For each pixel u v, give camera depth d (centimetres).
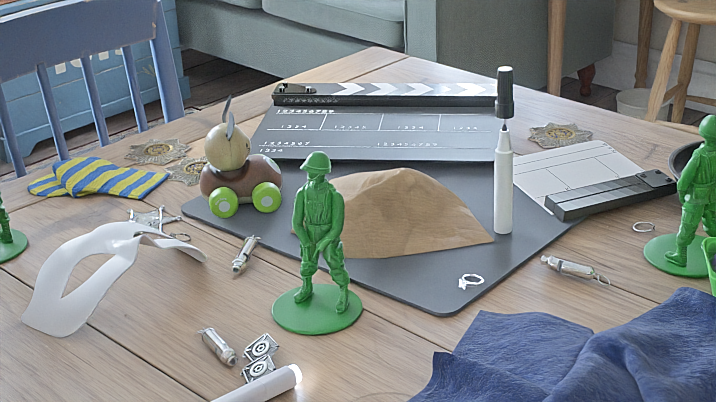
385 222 108.0
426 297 100.4
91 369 93.0
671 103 338.7
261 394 87.0
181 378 91.3
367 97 141.9
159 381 91.1
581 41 326.5
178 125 140.2
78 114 328.7
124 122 340.9
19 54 142.2
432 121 136.1
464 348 92.9
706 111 331.2
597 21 329.7
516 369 88.6
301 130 134.4
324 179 95.2
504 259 106.0
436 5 274.2
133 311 100.9
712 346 90.6
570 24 319.4
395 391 88.7
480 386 85.4
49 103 146.4
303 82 152.5
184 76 354.9
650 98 285.6
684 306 95.5
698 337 91.9
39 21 143.0
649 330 92.0
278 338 96.1
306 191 95.3
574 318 97.3
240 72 377.5
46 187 124.3
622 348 86.9
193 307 101.1
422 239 109.0
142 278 106.2
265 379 87.9
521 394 83.2
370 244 106.7
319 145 129.3
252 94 149.1
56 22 144.8
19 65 142.6
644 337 90.7
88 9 147.3
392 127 134.5
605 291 101.1
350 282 104.2
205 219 115.7
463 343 93.6
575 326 94.0
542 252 107.9
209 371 92.0
